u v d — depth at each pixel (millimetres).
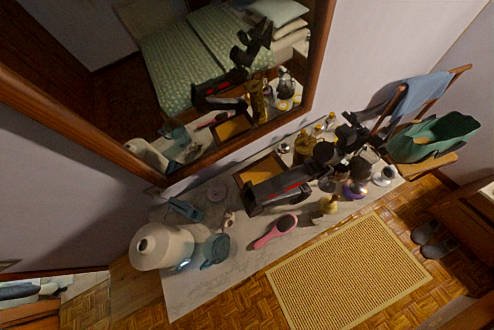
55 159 493
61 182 559
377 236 1420
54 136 447
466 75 1089
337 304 1273
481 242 1096
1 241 632
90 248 960
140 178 714
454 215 1167
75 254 936
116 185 682
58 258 890
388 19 669
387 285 1273
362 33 663
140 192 784
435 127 1236
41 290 1500
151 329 1403
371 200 758
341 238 1457
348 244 1429
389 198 1536
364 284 1298
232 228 806
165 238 611
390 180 782
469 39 1010
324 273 1369
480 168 1246
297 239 739
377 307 1230
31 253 761
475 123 1038
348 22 594
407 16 705
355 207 757
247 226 799
